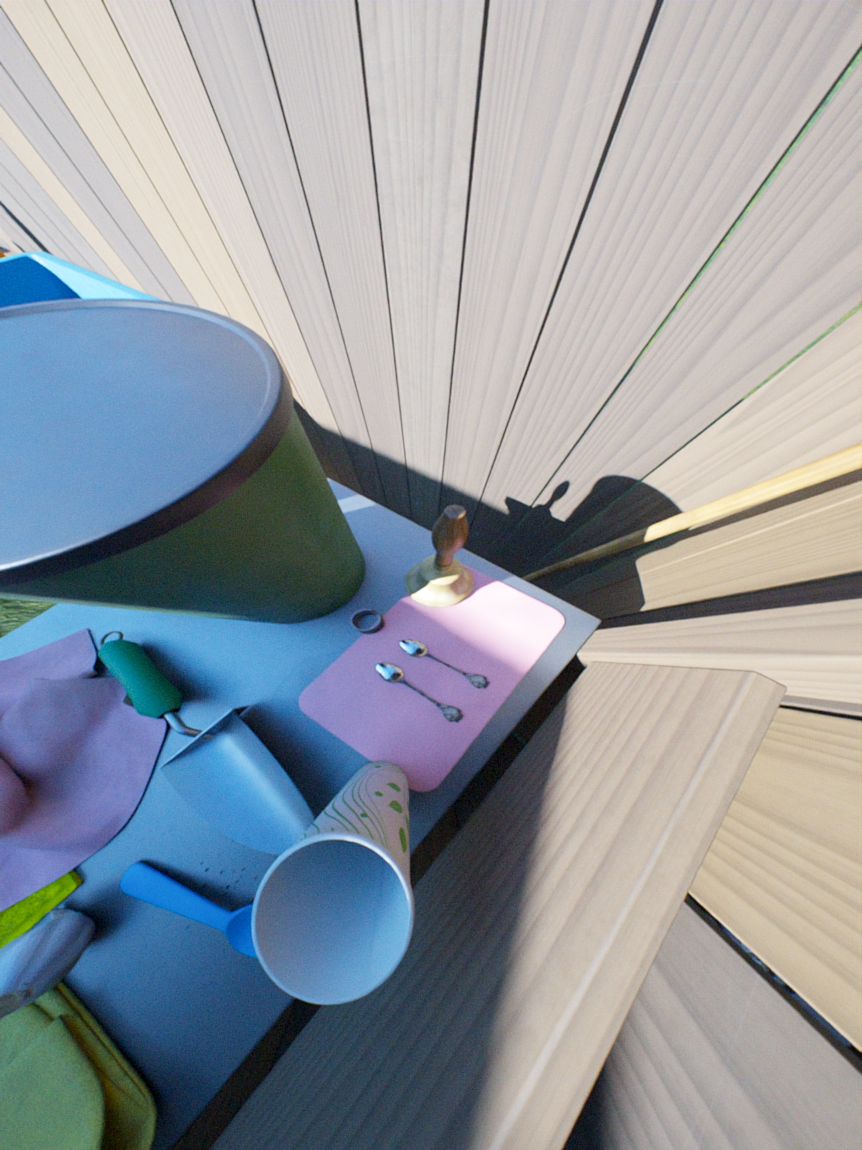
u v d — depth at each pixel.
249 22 0.262
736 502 0.249
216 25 0.275
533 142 0.235
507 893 0.142
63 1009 0.177
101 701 0.247
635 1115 0.092
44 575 0.078
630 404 0.360
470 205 0.286
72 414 0.097
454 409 0.522
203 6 0.269
